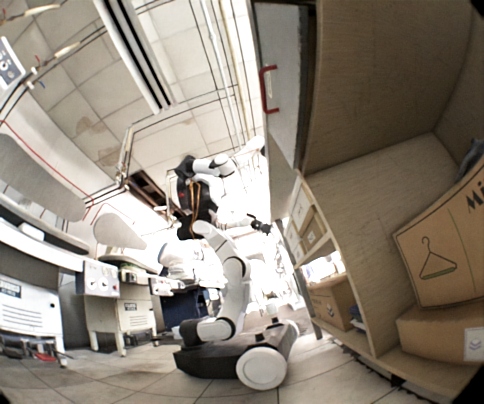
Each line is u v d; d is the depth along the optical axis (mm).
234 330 780
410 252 215
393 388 132
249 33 1640
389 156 447
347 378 304
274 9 194
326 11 141
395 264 303
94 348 1041
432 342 92
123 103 1989
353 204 406
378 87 259
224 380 582
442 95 278
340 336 438
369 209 389
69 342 973
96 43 1225
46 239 845
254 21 275
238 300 857
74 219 1324
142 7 1102
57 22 745
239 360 525
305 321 1365
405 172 407
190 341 818
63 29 863
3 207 479
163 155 2941
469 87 165
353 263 338
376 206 387
